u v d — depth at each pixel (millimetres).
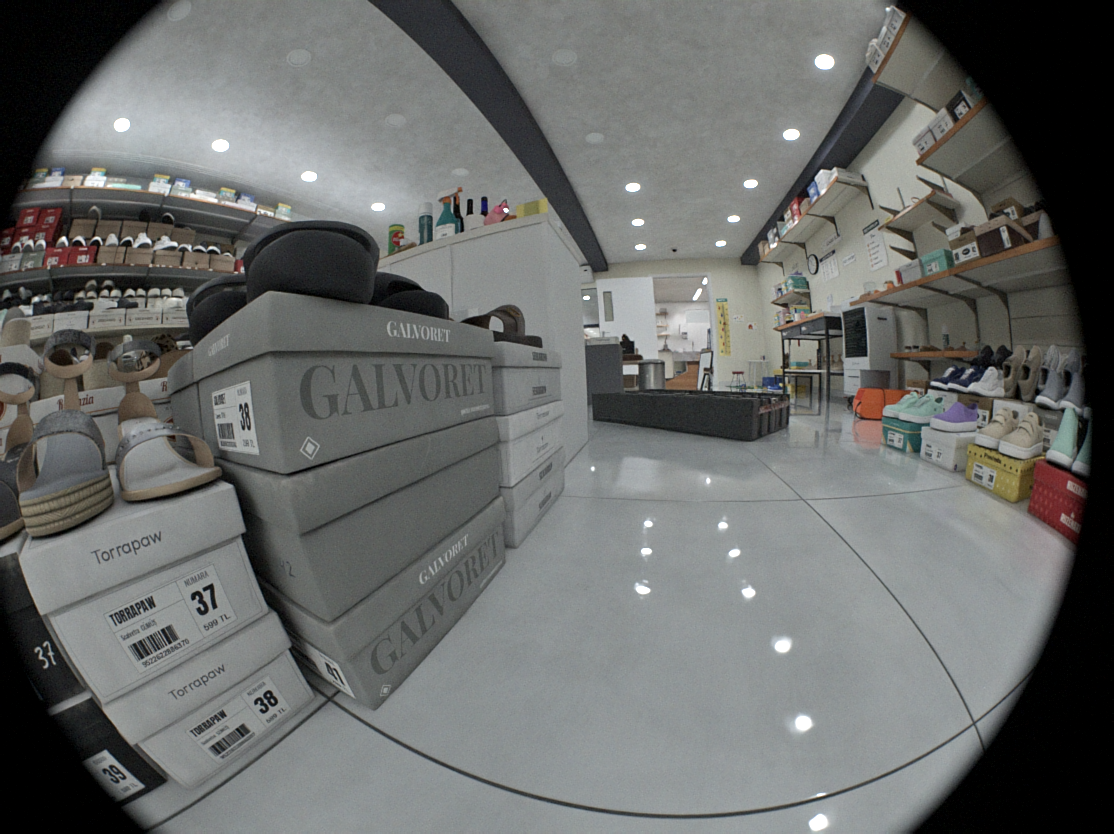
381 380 245
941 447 478
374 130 1806
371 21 754
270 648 170
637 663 256
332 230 205
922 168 633
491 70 1281
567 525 584
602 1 762
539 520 605
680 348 8901
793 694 164
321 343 185
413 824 99
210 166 1376
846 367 1995
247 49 539
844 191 1571
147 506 114
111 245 755
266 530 191
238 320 162
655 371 2682
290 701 171
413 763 153
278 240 153
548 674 255
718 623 287
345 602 197
